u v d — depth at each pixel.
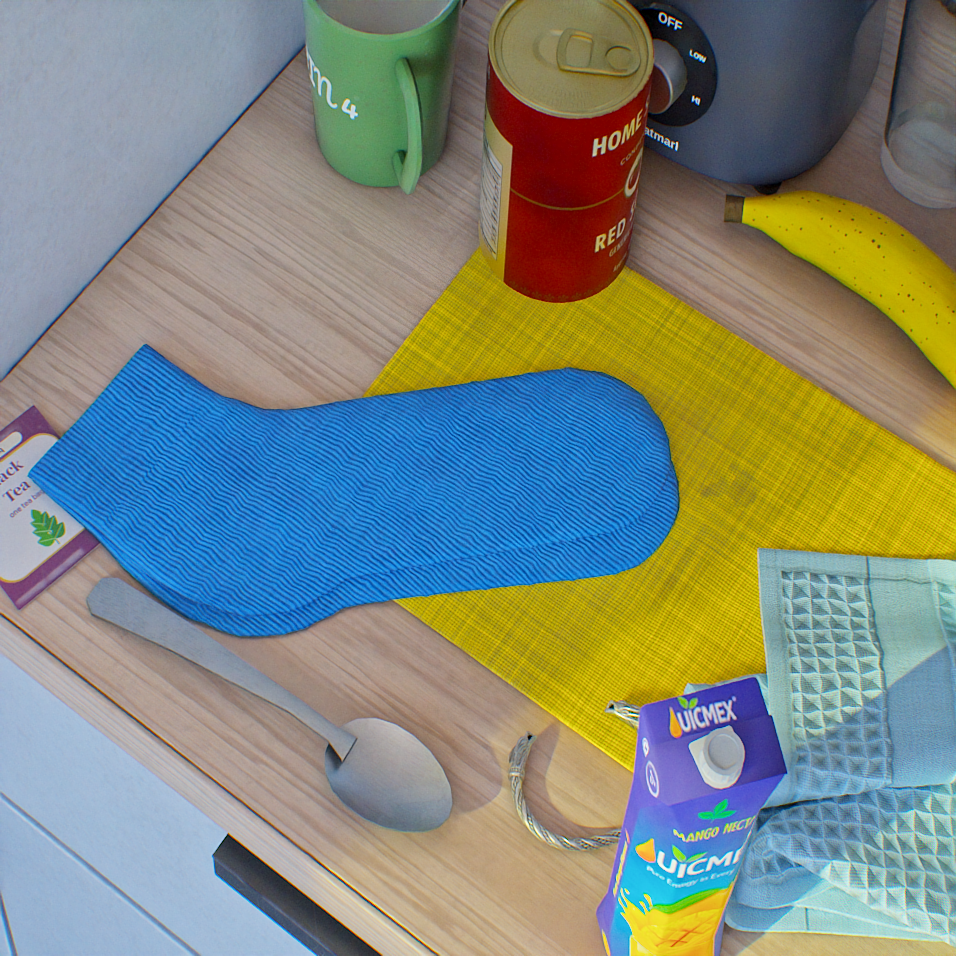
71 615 0.925
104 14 0.944
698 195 1.076
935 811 0.878
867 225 1.023
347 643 0.924
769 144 1.050
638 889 0.778
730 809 0.723
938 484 0.982
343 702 0.908
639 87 0.955
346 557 0.938
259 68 1.091
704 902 0.779
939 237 1.069
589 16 0.981
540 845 0.876
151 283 1.028
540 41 0.971
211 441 0.972
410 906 0.858
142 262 1.035
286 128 1.088
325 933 0.888
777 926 0.858
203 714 0.901
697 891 0.769
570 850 0.873
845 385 1.014
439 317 1.022
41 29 0.906
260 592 0.929
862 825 0.865
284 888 0.898
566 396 0.993
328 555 0.939
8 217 0.943
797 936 0.859
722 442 0.989
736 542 0.959
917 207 1.079
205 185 1.064
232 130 1.086
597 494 0.963
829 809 0.868
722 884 0.771
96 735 0.969
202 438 0.973
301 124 1.090
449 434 0.977
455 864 0.869
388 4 1.073
